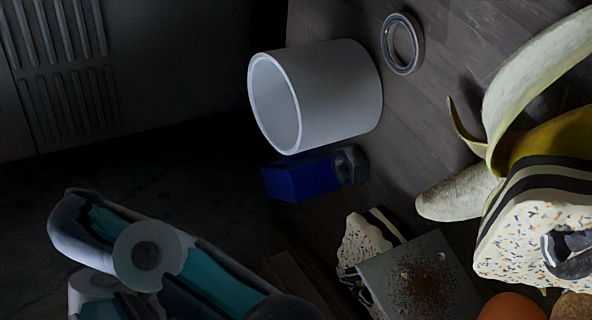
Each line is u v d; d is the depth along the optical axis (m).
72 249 0.088
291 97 0.443
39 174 0.686
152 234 0.086
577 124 0.279
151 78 0.605
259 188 0.772
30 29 0.496
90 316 0.092
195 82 0.643
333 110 0.400
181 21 0.581
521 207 0.258
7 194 0.658
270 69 0.417
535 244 0.278
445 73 0.372
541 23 0.307
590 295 0.346
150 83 0.609
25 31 0.494
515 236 0.274
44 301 0.598
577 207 0.256
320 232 0.585
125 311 0.093
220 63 0.646
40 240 0.637
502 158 0.320
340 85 0.398
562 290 0.376
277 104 0.437
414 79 0.395
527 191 0.260
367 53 0.415
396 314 0.400
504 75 0.296
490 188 0.336
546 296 0.389
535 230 0.265
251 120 0.765
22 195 0.663
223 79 0.664
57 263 0.626
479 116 0.366
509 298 0.386
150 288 0.085
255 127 0.765
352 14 0.413
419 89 0.395
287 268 0.596
